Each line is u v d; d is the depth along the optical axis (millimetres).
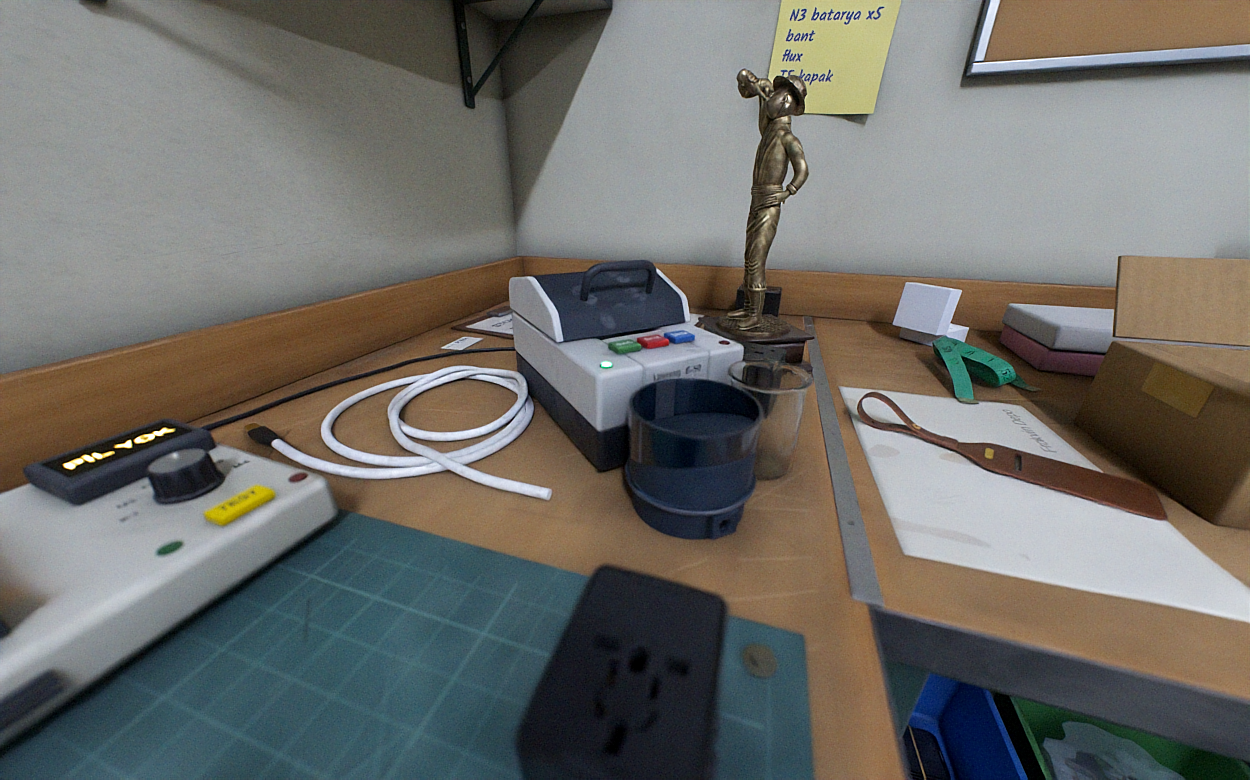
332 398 414
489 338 588
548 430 361
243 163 404
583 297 333
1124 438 326
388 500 277
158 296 360
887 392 433
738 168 680
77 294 317
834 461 320
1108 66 509
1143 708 184
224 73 382
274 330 422
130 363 329
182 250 370
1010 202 593
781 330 470
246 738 152
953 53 555
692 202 720
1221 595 213
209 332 373
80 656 156
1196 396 278
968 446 334
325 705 162
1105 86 525
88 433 313
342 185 498
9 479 282
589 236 797
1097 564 231
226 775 143
